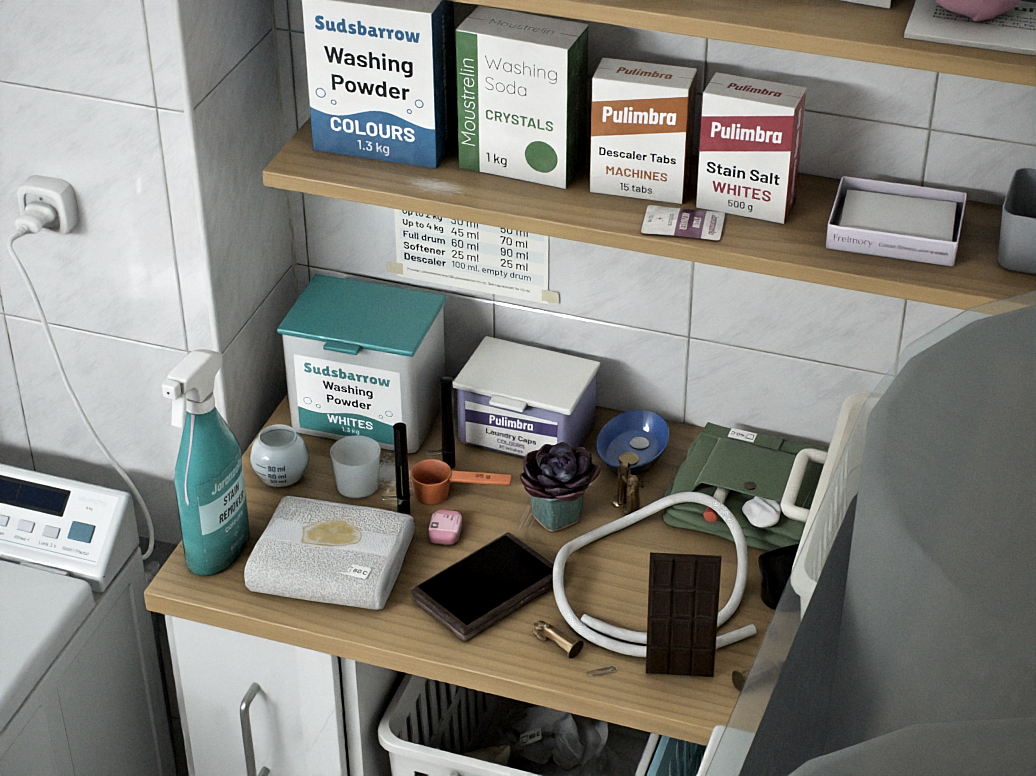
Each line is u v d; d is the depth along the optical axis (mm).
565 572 2229
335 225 2454
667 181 2126
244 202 2329
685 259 2083
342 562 2183
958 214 2115
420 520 2302
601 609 2179
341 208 2435
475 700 2750
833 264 2041
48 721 2210
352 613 2176
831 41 1883
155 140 2185
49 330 2281
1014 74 1842
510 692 2102
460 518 2280
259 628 2176
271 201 2405
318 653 2186
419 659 2120
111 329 2376
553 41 2077
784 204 2090
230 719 2305
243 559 2248
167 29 2092
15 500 2320
